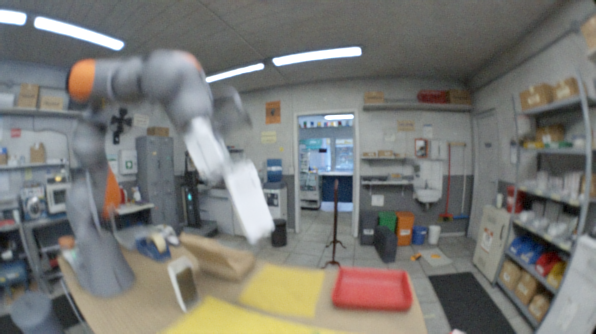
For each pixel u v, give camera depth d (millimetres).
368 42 1899
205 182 3177
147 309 429
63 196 1370
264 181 3421
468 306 1061
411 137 2781
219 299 564
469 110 2408
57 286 836
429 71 2404
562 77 470
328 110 3169
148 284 562
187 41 1713
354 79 3012
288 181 3461
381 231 2431
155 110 2973
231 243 2955
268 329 440
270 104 3498
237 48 2039
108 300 392
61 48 883
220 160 386
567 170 561
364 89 2973
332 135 8639
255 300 577
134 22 1139
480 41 1306
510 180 1472
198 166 387
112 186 521
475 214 2327
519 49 963
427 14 1214
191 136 382
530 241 902
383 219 2678
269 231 3229
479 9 873
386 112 2887
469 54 1641
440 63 2085
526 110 891
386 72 2683
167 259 785
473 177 2408
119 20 1022
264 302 569
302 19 1554
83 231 404
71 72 290
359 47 1981
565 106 475
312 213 4674
